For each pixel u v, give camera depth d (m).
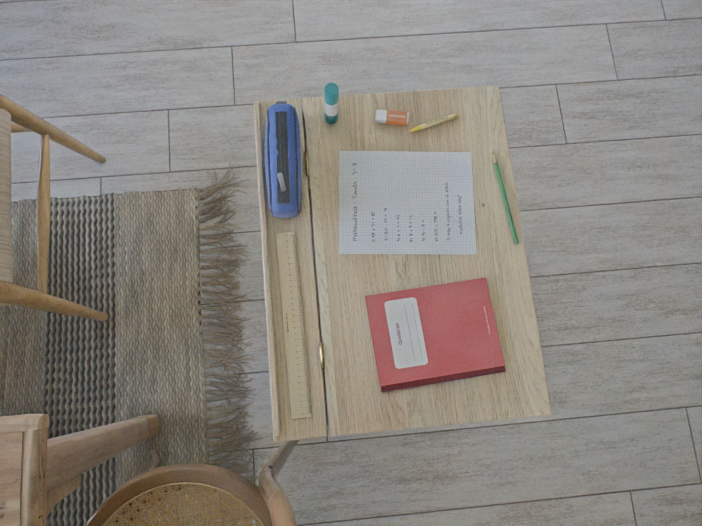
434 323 0.812
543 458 1.345
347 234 0.845
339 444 1.335
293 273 0.828
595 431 1.362
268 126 0.825
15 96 1.493
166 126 1.490
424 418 0.793
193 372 1.353
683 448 1.361
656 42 1.594
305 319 0.817
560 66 1.567
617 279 1.444
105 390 1.337
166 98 1.507
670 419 1.374
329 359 0.806
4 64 1.512
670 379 1.394
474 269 0.841
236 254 1.424
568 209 1.479
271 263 0.833
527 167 1.500
